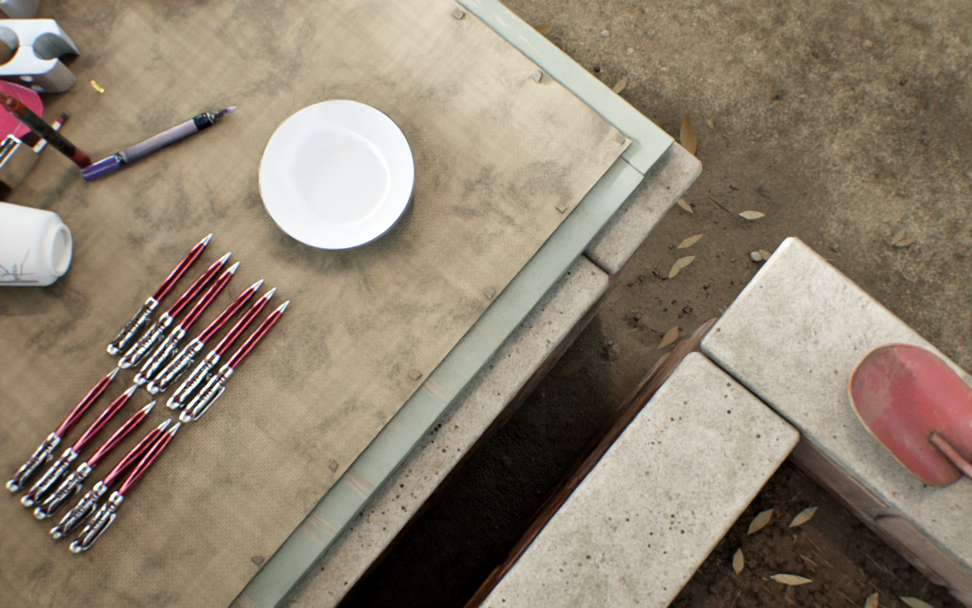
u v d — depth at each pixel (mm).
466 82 825
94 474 769
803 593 884
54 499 756
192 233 806
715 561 896
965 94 1503
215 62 837
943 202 1470
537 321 815
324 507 765
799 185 1482
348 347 784
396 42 835
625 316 1450
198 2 847
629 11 1546
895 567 889
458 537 1391
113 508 756
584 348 1441
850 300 810
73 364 787
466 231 800
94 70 837
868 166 1487
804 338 805
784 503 900
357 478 769
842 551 890
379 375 779
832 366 800
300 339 786
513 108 820
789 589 883
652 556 776
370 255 798
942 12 1531
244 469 766
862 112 1503
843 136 1497
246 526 758
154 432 765
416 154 815
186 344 789
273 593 753
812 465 858
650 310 1451
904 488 780
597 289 821
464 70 828
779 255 821
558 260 799
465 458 1141
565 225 804
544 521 1029
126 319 794
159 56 839
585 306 820
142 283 800
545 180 807
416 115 822
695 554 776
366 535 786
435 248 797
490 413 803
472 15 837
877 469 783
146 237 807
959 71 1511
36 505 765
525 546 1023
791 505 899
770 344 805
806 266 817
